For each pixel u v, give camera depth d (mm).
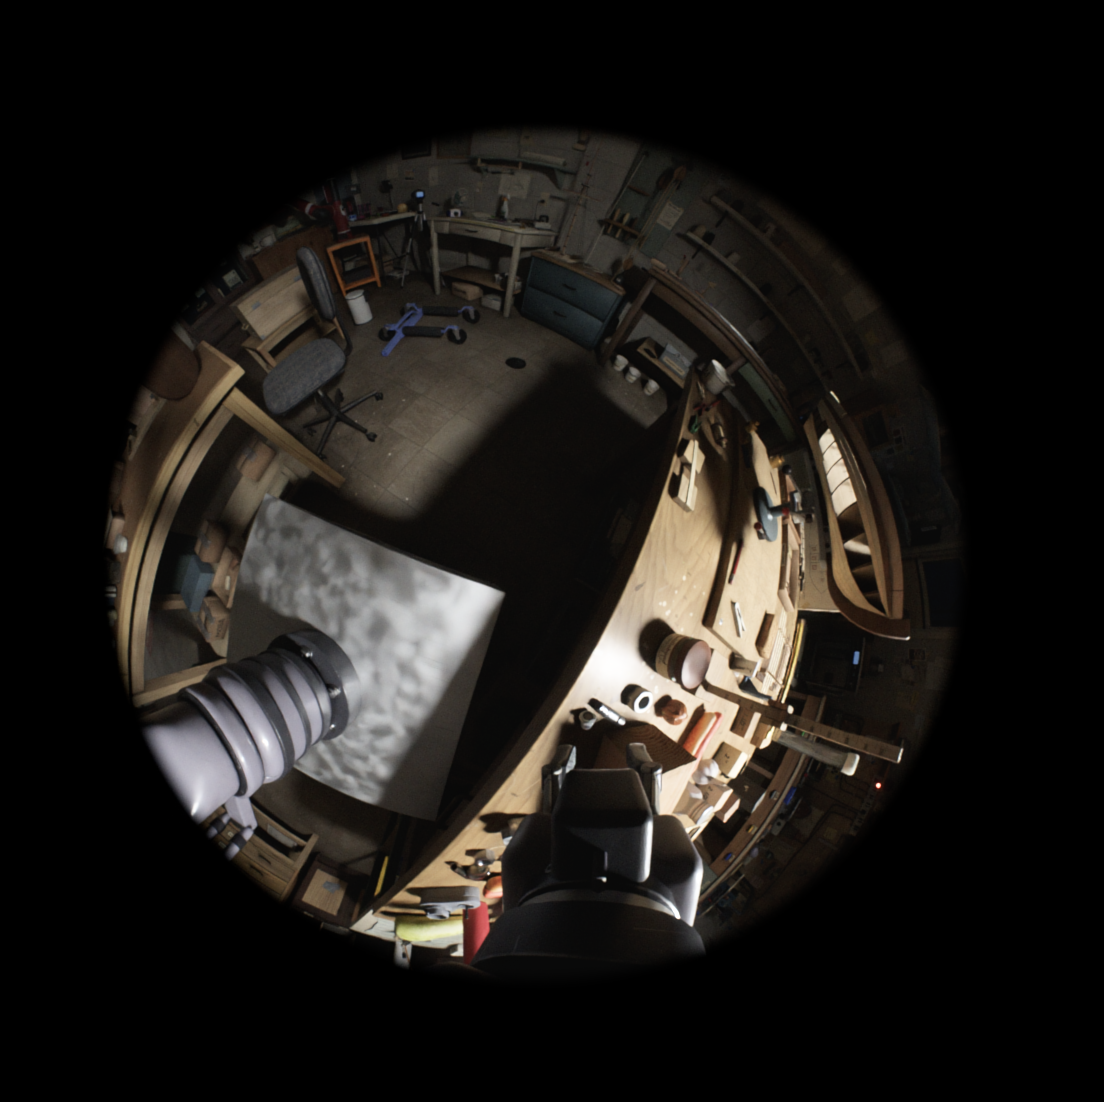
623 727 216
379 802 214
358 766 223
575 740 200
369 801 208
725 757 240
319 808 456
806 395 608
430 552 920
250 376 577
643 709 207
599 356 1397
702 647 198
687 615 259
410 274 1067
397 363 960
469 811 169
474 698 882
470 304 1169
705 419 350
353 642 267
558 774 81
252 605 207
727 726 273
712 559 287
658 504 267
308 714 146
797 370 642
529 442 1109
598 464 1204
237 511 484
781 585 344
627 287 857
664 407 1500
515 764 184
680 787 130
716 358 1028
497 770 199
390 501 893
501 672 870
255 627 203
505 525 1022
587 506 1146
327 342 434
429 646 301
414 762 257
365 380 895
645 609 241
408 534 902
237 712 65
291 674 154
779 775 441
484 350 1126
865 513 100
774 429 1140
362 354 895
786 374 736
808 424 238
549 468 1118
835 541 158
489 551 989
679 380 1165
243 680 88
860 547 116
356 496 847
